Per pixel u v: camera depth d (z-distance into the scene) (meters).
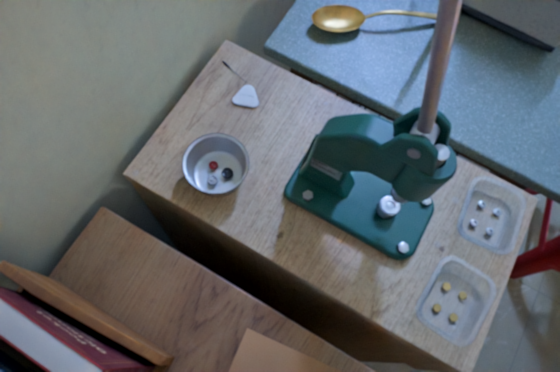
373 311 0.532
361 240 0.555
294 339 0.528
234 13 0.701
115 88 0.511
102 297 0.538
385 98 0.651
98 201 0.610
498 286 0.547
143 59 0.533
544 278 1.322
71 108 0.458
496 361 1.234
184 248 0.928
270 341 0.520
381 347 0.666
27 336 0.334
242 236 0.560
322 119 0.624
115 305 0.536
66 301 0.407
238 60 0.655
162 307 0.536
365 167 0.463
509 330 1.265
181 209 0.578
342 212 0.559
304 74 0.686
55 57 0.400
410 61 0.676
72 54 0.418
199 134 0.610
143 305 0.537
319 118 0.625
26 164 0.438
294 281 0.597
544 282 1.318
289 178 0.579
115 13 0.444
